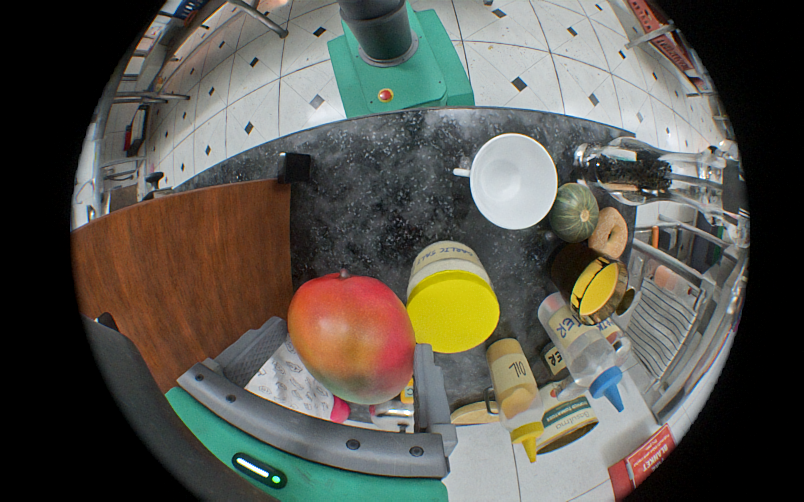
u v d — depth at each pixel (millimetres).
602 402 317
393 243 285
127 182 709
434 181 258
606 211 225
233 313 180
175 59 586
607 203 237
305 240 296
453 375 348
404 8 310
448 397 371
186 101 794
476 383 352
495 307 182
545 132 224
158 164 969
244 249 197
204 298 136
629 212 233
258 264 227
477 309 184
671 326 203
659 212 736
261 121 839
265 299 245
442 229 274
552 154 231
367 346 117
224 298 166
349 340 114
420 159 252
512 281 285
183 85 744
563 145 225
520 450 294
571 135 219
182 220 107
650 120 583
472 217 266
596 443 200
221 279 162
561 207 203
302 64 744
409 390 294
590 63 583
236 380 72
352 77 647
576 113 698
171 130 868
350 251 294
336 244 293
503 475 235
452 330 193
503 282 286
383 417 343
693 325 133
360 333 117
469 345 196
